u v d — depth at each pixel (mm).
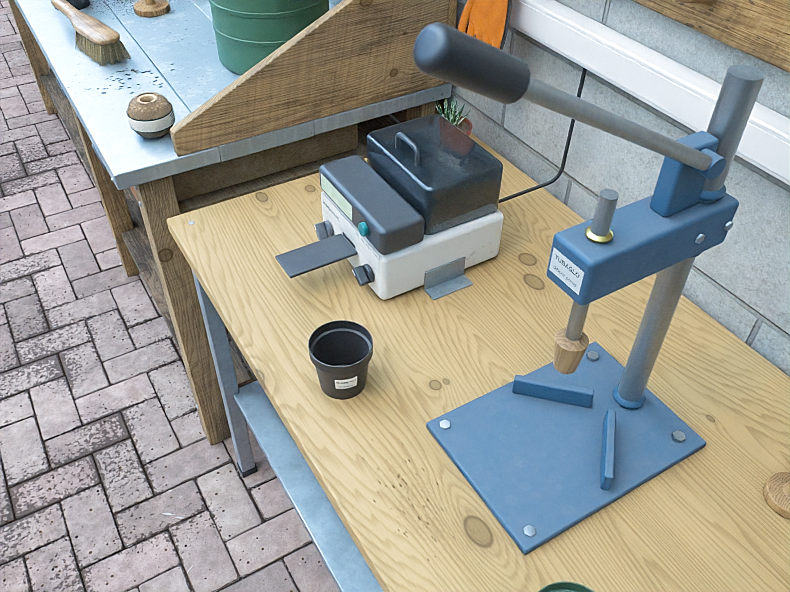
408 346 1105
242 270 1232
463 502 908
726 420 1006
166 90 1538
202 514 1780
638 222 742
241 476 1863
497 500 897
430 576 836
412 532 877
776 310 1073
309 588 1645
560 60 1289
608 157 1268
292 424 994
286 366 1072
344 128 1630
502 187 1423
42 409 2013
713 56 1017
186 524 1759
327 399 1027
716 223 773
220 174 1534
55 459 1893
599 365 1064
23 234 2592
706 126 1012
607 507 904
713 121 717
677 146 645
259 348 1098
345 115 1483
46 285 2392
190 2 1901
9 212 2695
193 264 1245
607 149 1263
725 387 1051
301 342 1109
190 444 1936
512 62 477
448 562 849
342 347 1053
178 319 1605
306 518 1420
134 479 1851
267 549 1714
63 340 2208
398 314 1156
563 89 1308
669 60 1071
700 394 1040
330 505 1441
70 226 2634
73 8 1684
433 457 957
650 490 923
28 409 2013
